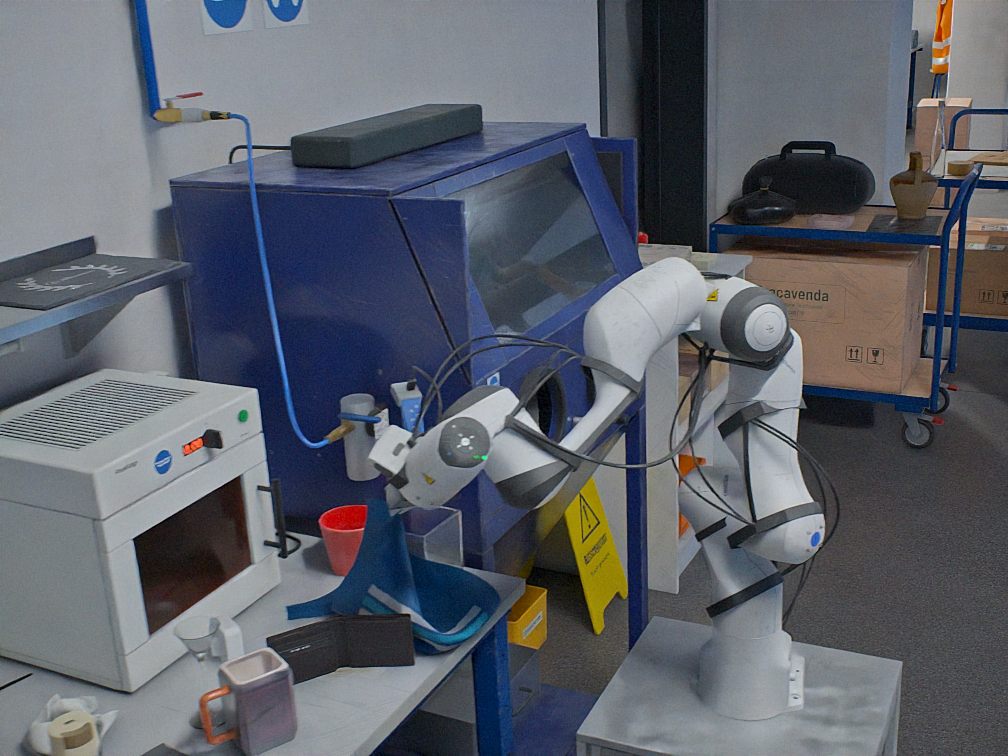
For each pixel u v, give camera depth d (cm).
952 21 901.7
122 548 172.1
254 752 162.1
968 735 298.0
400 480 168.0
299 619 196.6
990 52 896.6
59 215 204.6
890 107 488.2
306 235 206.7
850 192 468.5
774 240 496.1
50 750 162.4
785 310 171.4
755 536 182.2
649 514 366.2
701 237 516.8
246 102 244.3
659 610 362.0
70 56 203.1
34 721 170.4
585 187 254.8
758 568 191.4
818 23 486.6
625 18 521.8
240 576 196.9
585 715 278.1
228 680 160.5
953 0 897.2
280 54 252.3
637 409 272.8
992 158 572.0
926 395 459.8
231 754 163.4
